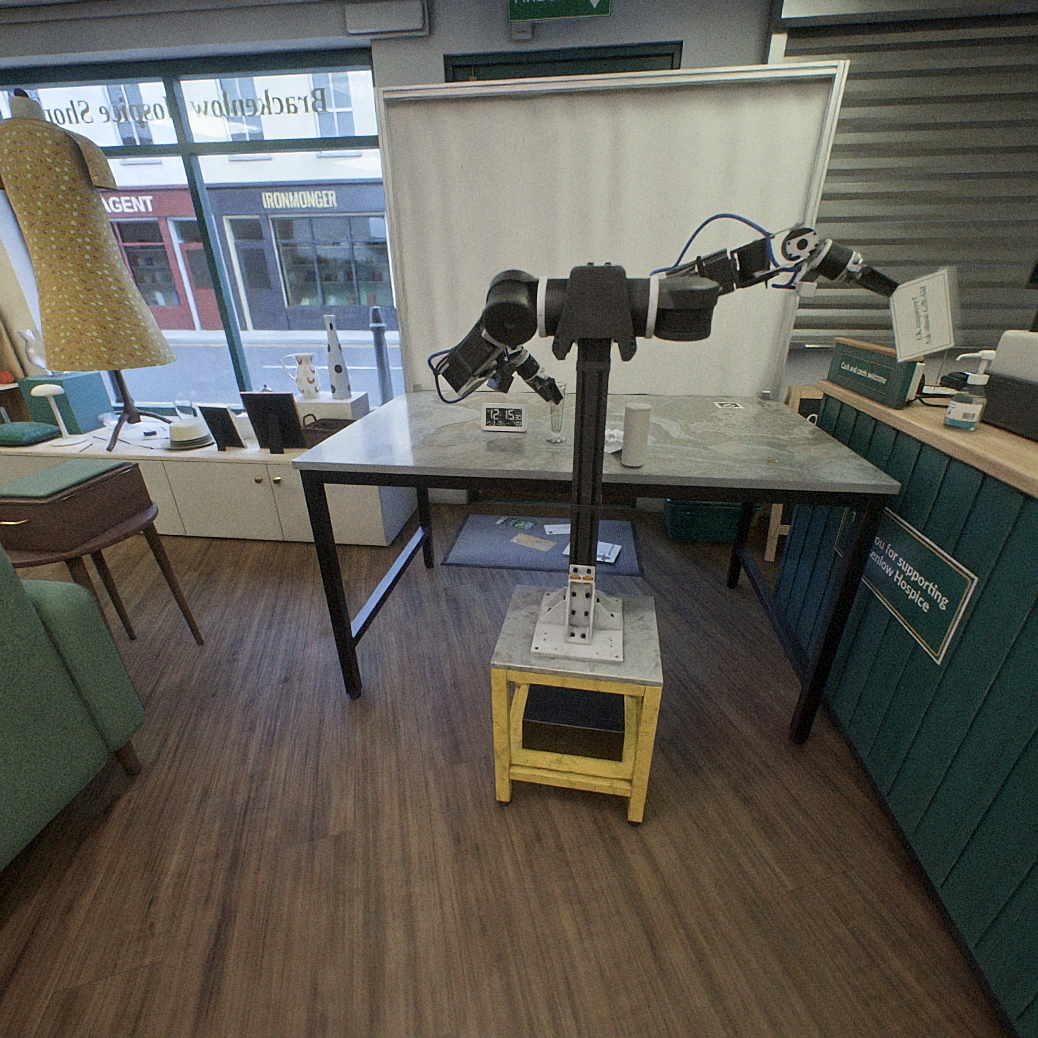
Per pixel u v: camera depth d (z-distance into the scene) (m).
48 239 2.232
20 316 2.897
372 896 1.124
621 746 1.231
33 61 2.403
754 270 0.998
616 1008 0.949
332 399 2.594
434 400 1.905
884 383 1.307
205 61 2.378
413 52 2.170
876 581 1.286
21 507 1.336
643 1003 0.955
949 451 1.035
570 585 1.148
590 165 1.674
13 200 2.186
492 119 1.655
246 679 1.737
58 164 2.144
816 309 2.356
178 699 1.656
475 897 1.121
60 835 1.253
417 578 2.311
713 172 1.646
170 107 2.480
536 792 1.348
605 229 1.757
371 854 1.206
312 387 2.599
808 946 1.034
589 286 0.861
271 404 2.432
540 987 0.978
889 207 2.168
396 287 1.882
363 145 2.453
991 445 0.996
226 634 1.958
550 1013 0.943
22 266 2.826
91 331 2.345
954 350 2.414
